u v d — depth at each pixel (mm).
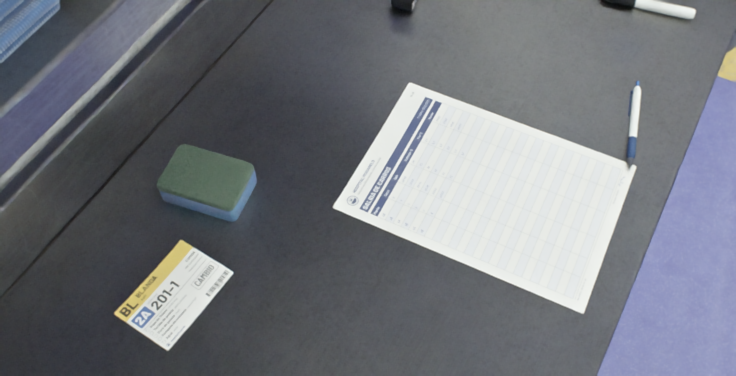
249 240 831
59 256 818
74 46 341
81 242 828
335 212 852
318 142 907
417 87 953
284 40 1000
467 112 932
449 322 779
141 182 872
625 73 972
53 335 768
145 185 870
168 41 866
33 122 337
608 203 861
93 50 353
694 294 1784
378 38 1003
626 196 867
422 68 974
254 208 854
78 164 812
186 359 755
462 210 854
